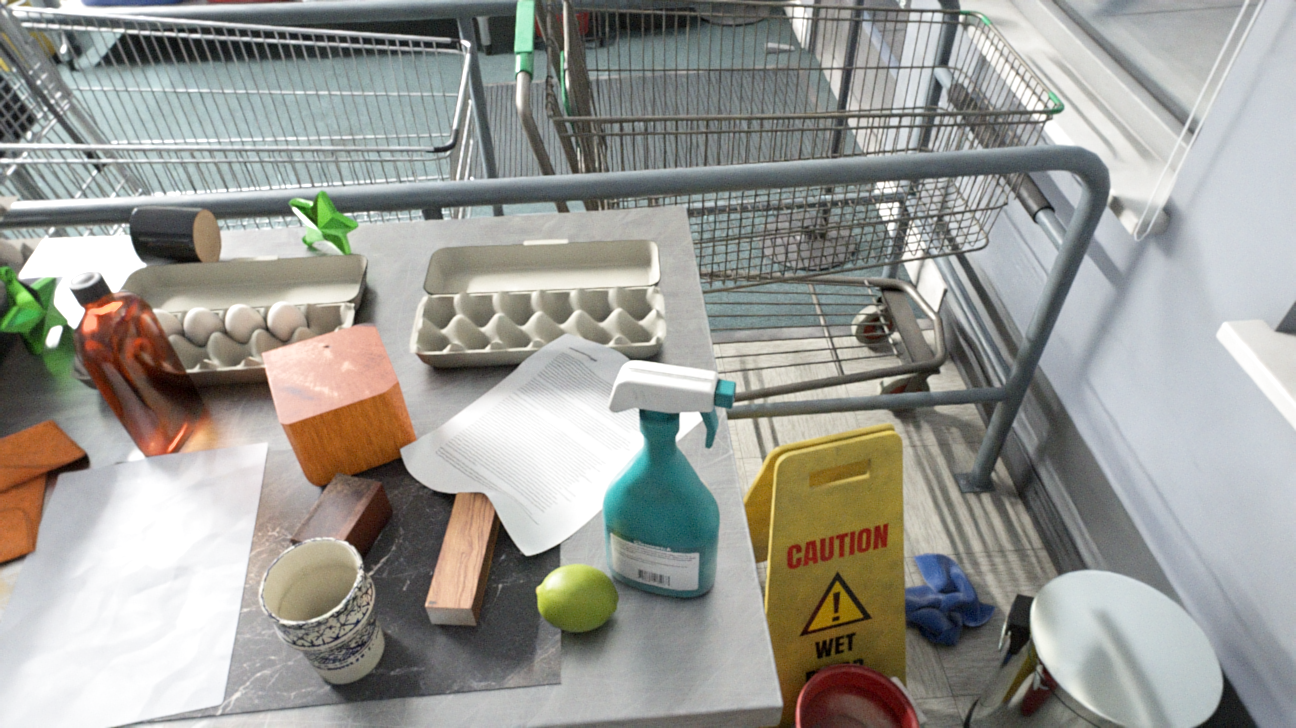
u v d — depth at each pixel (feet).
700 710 2.392
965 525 6.288
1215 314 4.319
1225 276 4.236
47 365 3.445
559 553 2.756
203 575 2.729
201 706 2.428
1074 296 5.561
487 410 3.216
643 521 2.399
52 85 5.828
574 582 2.452
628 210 4.147
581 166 5.188
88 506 2.936
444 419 3.191
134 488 2.984
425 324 3.388
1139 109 5.183
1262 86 3.948
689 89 11.195
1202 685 4.027
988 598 5.864
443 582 2.574
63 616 2.641
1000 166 4.510
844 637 4.920
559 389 3.288
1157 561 4.914
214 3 11.808
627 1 5.837
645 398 2.114
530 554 2.687
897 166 4.477
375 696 2.435
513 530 2.739
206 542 2.817
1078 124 5.328
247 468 3.035
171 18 6.044
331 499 2.725
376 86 11.451
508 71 11.705
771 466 4.391
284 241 4.016
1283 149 3.851
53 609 2.659
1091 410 5.456
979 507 6.400
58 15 6.008
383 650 2.533
